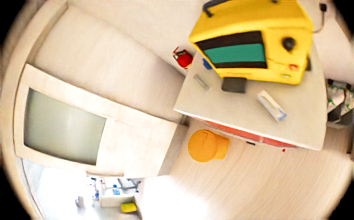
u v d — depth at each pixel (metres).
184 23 0.634
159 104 1.436
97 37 0.755
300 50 0.124
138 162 1.194
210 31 0.233
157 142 1.349
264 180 0.752
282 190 0.556
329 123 0.359
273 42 0.160
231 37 0.215
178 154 1.671
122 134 1.022
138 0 0.475
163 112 1.503
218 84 0.470
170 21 0.648
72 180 1.586
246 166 0.960
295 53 0.141
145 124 1.194
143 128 1.184
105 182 1.477
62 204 0.735
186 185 1.349
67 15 0.431
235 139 1.177
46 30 0.309
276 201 0.534
